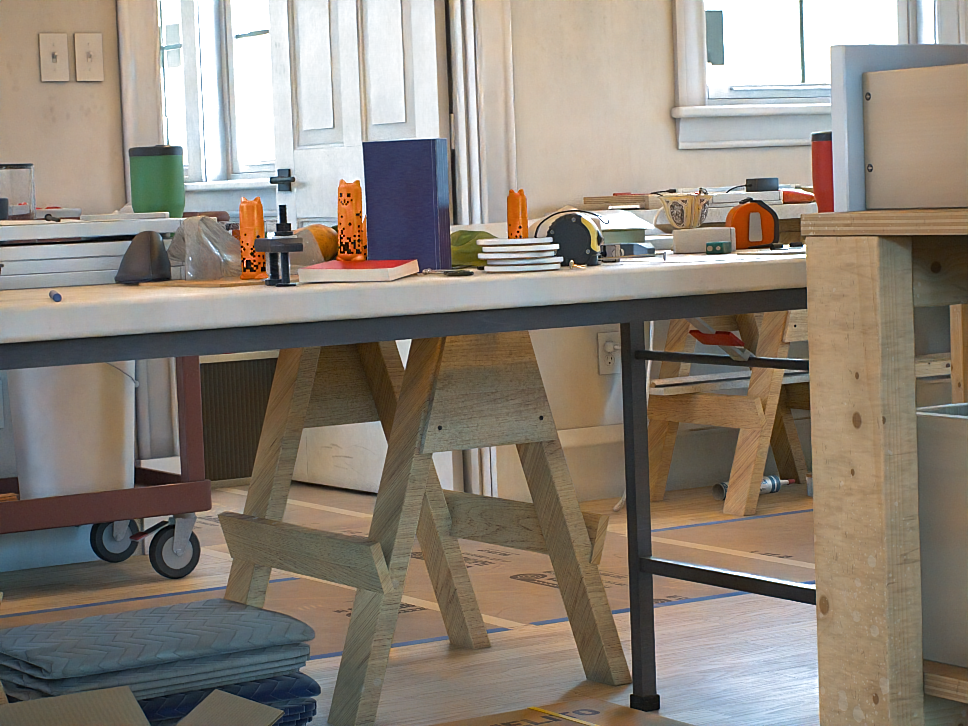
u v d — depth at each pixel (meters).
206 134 8.184
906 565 1.964
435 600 5.236
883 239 1.938
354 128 7.001
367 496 7.062
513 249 3.152
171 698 3.921
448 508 4.647
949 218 1.863
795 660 4.441
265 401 7.490
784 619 4.855
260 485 4.458
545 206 6.685
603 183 6.784
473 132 6.575
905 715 1.969
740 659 4.470
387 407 4.590
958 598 1.988
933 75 1.972
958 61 2.103
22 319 2.761
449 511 4.642
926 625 2.023
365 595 4.064
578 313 3.207
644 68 6.842
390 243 3.305
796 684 4.232
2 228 3.244
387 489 4.083
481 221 6.578
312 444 7.327
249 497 4.483
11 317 2.754
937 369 6.817
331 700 4.249
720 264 3.280
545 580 5.444
